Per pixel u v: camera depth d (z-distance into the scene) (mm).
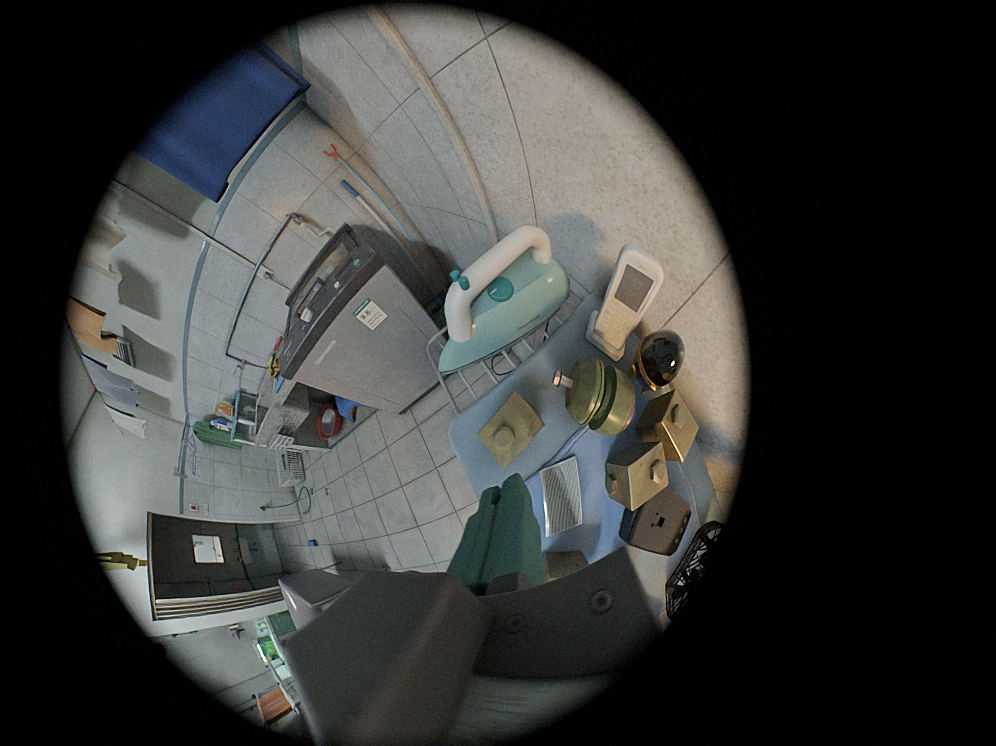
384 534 1124
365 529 1224
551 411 192
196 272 433
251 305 831
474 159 190
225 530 1443
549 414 193
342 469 1539
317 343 595
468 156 187
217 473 1138
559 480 153
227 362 970
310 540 1508
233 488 1234
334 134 331
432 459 1116
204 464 1029
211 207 272
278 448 1118
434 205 523
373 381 891
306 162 402
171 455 660
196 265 411
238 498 1221
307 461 1913
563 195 111
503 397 239
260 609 516
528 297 200
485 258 171
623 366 125
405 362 883
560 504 141
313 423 1679
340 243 714
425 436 1189
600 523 93
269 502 1553
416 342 809
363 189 651
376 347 735
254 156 229
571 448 159
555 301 200
